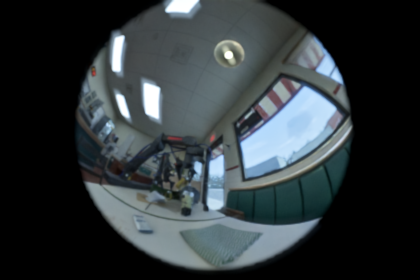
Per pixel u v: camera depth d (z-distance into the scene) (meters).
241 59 0.501
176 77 1.301
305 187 0.139
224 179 1.066
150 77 1.171
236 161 1.022
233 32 0.553
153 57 0.811
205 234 0.073
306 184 0.144
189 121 2.319
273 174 0.480
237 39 0.665
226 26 0.460
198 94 1.652
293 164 0.370
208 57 1.012
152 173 1.919
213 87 1.515
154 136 3.119
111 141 1.423
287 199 0.200
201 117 2.186
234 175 0.927
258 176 0.648
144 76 1.101
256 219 0.260
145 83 1.245
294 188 0.207
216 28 0.512
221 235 0.071
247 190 0.567
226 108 1.921
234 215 0.382
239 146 1.161
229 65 0.586
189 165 0.362
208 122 2.324
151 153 0.361
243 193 0.560
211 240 0.051
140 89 1.345
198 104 1.862
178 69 1.166
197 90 1.574
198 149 0.414
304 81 0.318
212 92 1.608
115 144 1.523
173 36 0.556
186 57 0.975
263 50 0.717
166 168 0.491
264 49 0.692
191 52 0.907
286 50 0.406
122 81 0.919
